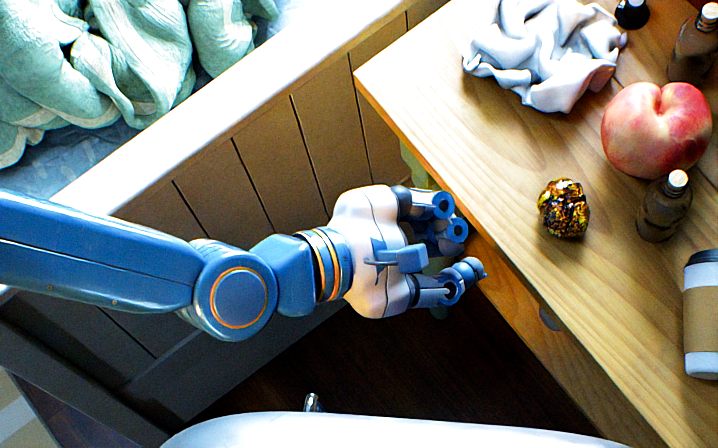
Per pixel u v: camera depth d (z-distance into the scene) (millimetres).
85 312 1182
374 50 1102
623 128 895
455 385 1717
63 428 1770
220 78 1022
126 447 1752
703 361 877
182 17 1195
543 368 1708
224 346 1540
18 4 1133
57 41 1152
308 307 797
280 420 583
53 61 1149
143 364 1407
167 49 1197
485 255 1527
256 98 1014
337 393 1734
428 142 988
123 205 1011
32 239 673
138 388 1450
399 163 1388
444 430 573
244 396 1749
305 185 1265
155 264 722
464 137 985
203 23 1189
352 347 1747
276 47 1022
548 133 978
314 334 1758
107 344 1286
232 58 1235
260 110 1023
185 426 1749
